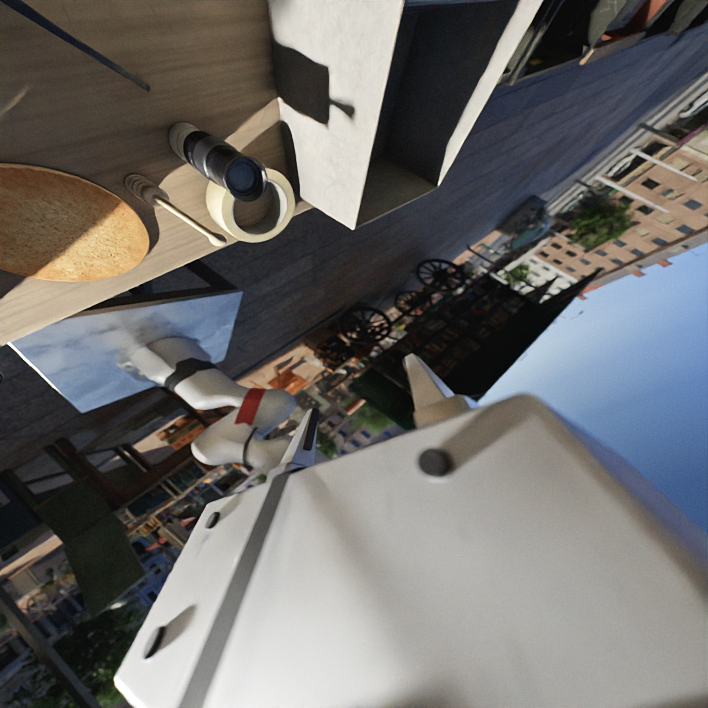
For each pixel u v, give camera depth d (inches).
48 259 7.99
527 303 167.98
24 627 107.46
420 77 10.50
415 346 147.77
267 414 21.39
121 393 25.48
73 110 5.94
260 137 9.23
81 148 6.53
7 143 5.72
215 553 2.73
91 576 51.53
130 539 231.07
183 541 203.86
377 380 136.17
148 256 10.26
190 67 6.59
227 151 6.98
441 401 2.62
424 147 12.54
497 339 164.17
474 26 8.56
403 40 9.58
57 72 5.38
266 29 6.93
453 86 10.09
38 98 5.49
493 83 9.35
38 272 8.12
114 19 5.29
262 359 119.96
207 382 21.67
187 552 3.24
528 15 7.75
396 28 5.40
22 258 7.54
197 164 7.40
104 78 5.84
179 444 108.58
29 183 6.37
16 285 8.12
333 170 9.51
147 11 5.47
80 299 9.91
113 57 5.68
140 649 2.49
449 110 10.77
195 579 2.65
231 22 6.40
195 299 20.89
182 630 2.22
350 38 6.01
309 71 7.19
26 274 7.95
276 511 2.34
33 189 6.50
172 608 2.58
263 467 18.29
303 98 7.96
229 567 2.37
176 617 2.42
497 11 8.04
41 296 8.88
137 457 77.04
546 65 24.44
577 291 120.31
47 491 63.37
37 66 5.17
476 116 10.39
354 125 7.63
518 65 21.37
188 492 214.86
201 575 2.62
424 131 11.98
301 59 7.07
